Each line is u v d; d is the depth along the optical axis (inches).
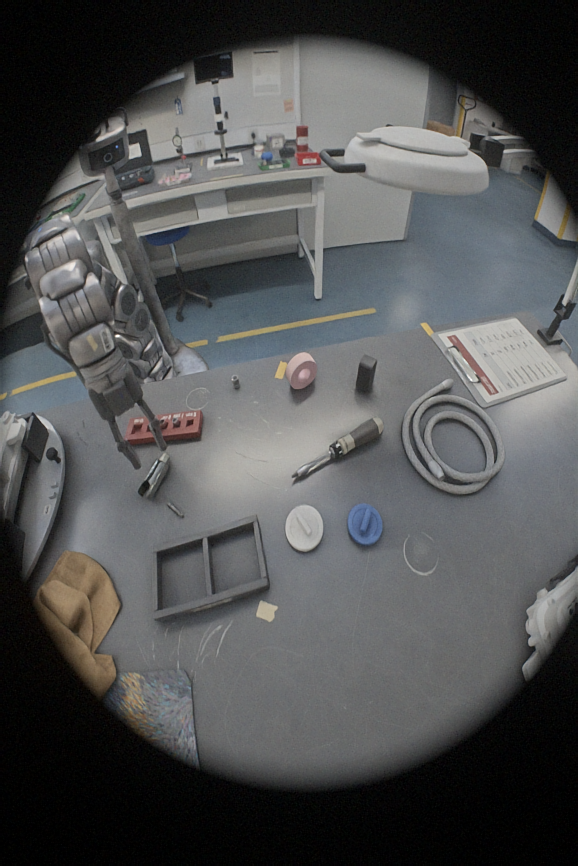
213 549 17.43
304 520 17.50
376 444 21.73
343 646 14.67
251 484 20.05
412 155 12.01
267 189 66.68
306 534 17.60
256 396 24.54
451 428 22.43
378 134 13.26
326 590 16.29
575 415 22.92
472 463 20.66
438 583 16.27
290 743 12.17
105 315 14.17
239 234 99.08
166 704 12.83
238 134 75.81
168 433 21.66
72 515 18.61
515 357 26.82
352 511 18.32
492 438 21.82
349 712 12.93
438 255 108.94
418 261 105.71
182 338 81.90
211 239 97.68
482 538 17.60
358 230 108.56
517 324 29.83
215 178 61.23
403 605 15.71
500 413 23.18
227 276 100.62
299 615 15.58
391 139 12.60
